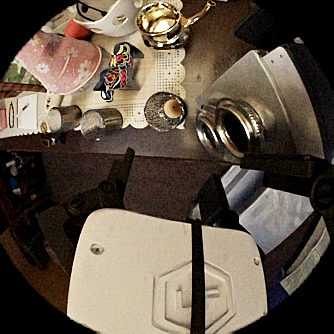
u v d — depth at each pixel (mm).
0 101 467
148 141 351
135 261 53
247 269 63
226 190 954
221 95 111
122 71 234
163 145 346
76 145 403
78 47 204
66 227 75
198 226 75
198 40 256
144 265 52
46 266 1470
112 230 60
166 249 61
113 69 217
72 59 206
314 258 687
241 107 71
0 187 950
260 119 72
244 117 72
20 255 1237
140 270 50
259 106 73
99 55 262
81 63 227
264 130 73
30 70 164
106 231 59
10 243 1186
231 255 67
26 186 1343
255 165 59
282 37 53
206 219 128
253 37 64
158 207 1350
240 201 899
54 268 1489
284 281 946
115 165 118
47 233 61
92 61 248
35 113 405
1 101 464
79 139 394
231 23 222
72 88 260
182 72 287
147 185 1304
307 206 457
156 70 296
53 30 278
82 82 262
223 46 249
